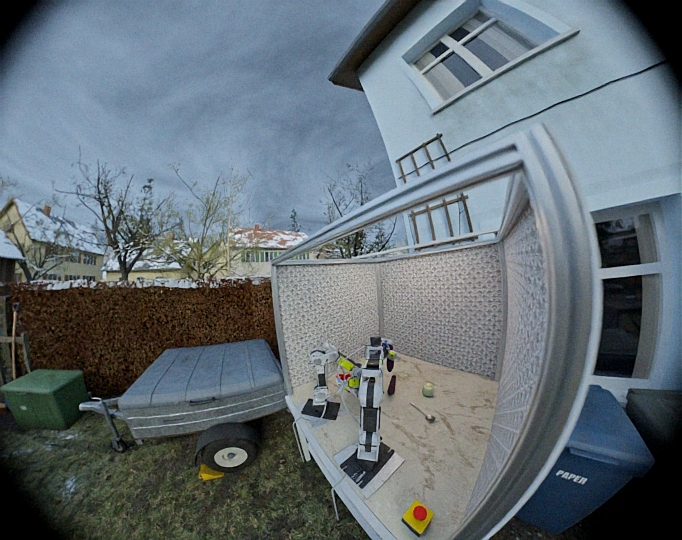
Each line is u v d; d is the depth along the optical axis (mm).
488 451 172
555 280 52
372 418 370
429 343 969
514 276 341
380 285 1415
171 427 476
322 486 497
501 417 201
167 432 442
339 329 1132
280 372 1124
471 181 111
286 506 332
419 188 164
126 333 1013
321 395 627
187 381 735
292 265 996
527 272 190
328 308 1104
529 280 178
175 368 848
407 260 1178
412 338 1101
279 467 636
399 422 497
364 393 382
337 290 1168
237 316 2020
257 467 602
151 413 431
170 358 971
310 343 985
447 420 417
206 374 890
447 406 498
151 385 556
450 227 996
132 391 427
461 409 444
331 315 1110
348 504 308
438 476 194
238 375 967
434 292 975
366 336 1280
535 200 68
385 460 309
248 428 765
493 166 86
